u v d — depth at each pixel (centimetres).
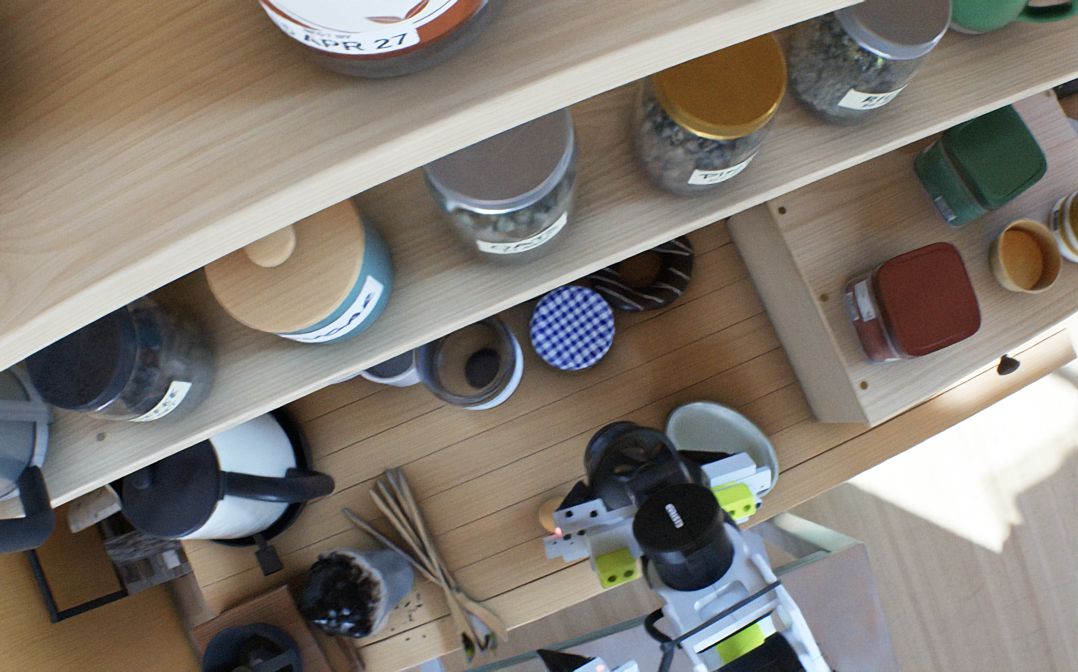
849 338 80.3
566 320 90.0
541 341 89.7
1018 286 77.3
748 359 99.2
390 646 96.4
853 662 98.9
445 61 22.7
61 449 54.5
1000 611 184.3
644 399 98.8
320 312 45.1
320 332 48.7
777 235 84.0
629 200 55.9
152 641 167.3
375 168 23.2
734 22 23.1
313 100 22.6
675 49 23.6
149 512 75.6
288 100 22.6
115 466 54.4
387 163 23.2
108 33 22.8
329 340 52.5
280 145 22.5
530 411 98.7
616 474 77.8
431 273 55.5
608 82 24.2
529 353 99.2
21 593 129.1
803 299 84.8
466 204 42.5
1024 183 71.7
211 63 22.7
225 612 86.8
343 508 97.5
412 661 96.2
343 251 45.3
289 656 80.9
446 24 20.4
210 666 81.8
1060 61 57.0
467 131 23.5
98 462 54.4
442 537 97.5
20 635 123.3
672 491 61.2
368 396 98.8
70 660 134.6
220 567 97.1
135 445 54.6
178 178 22.4
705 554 56.5
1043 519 186.2
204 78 22.7
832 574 99.9
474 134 23.9
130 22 22.8
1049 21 53.4
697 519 58.1
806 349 90.9
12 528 43.1
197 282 55.5
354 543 97.4
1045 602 184.4
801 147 56.3
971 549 185.7
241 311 45.0
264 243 43.0
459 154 41.8
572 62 22.7
